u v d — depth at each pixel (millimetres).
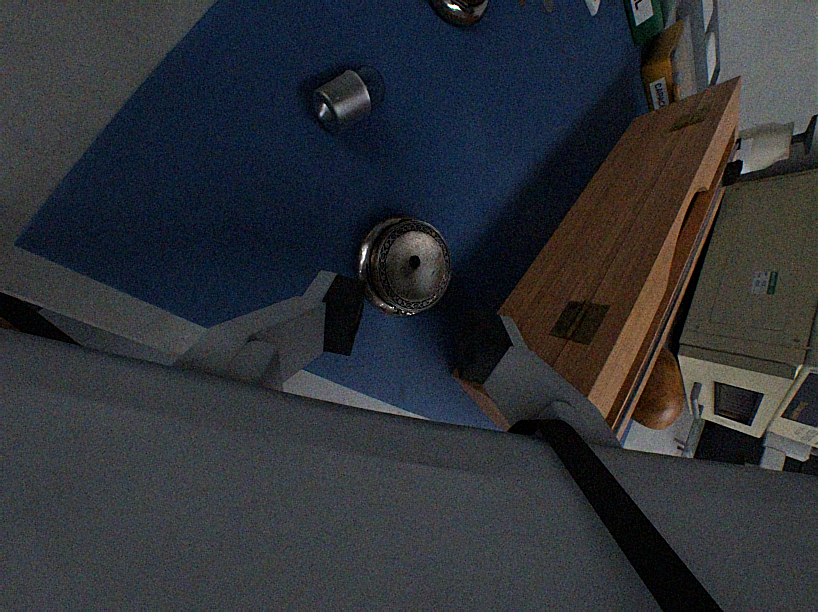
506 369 66
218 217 81
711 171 151
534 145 156
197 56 71
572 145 179
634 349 113
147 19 65
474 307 149
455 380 150
